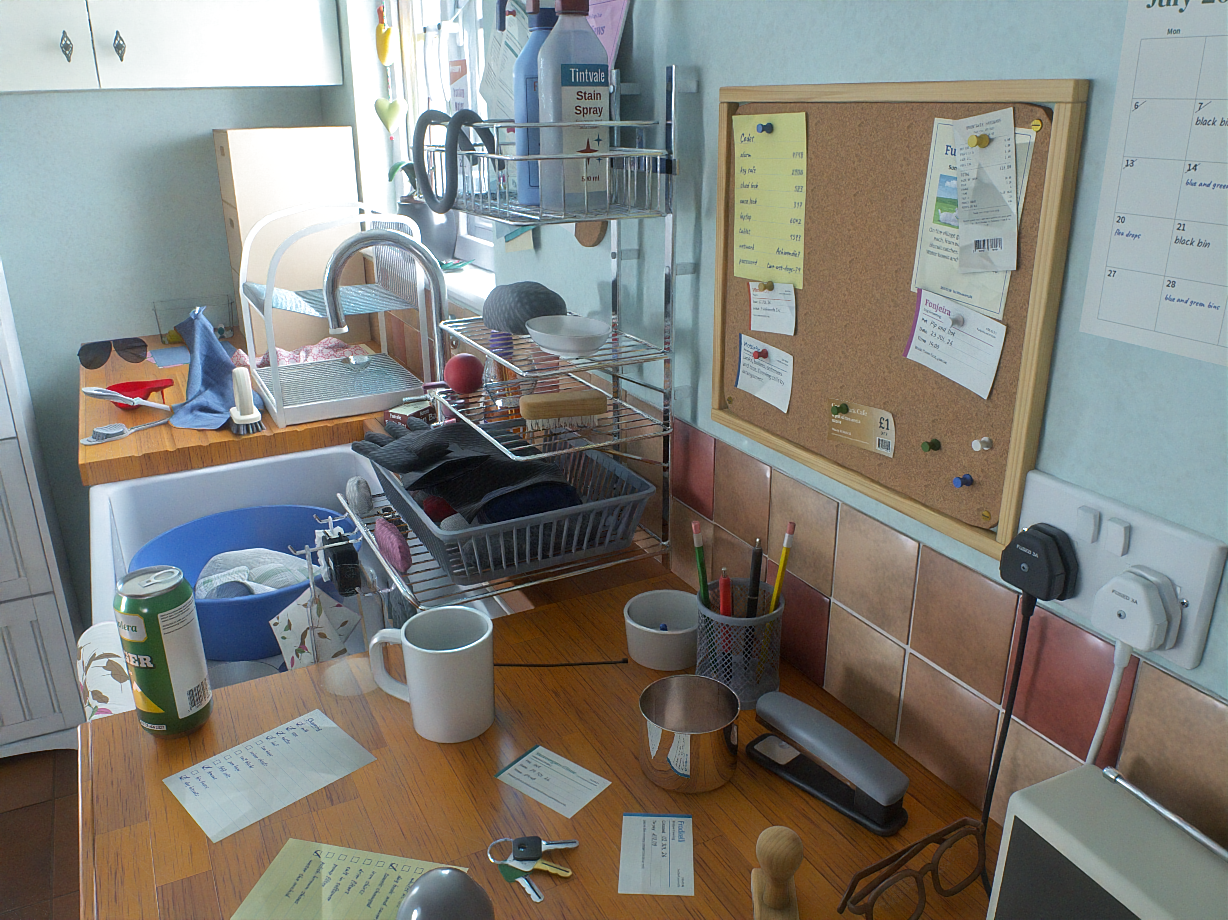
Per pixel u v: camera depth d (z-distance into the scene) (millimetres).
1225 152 507
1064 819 559
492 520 1026
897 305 742
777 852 627
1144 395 581
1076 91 571
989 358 669
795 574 930
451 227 1831
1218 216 516
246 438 1647
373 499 1616
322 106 2418
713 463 1032
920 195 701
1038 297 620
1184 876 514
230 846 730
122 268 2331
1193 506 564
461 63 1039
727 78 900
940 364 711
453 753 838
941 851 665
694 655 959
